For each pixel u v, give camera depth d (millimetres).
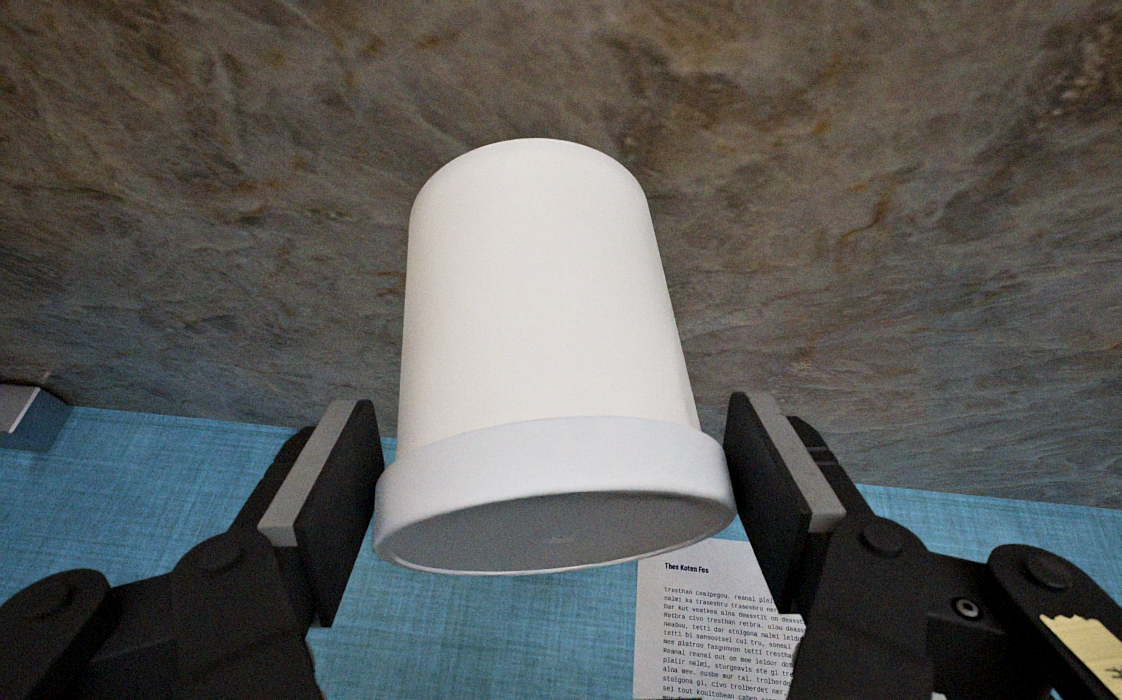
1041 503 407
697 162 192
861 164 186
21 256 280
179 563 79
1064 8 142
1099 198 187
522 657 358
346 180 215
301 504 90
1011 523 399
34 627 70
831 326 260
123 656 73
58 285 299
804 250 221
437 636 364
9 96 199
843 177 191
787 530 93
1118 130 167
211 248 259
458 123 189
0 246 275
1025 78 157
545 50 165
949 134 174
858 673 59
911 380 291
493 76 173
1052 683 68
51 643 68
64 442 431
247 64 179
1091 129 168
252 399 399
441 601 375
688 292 250
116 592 81
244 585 75
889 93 165
